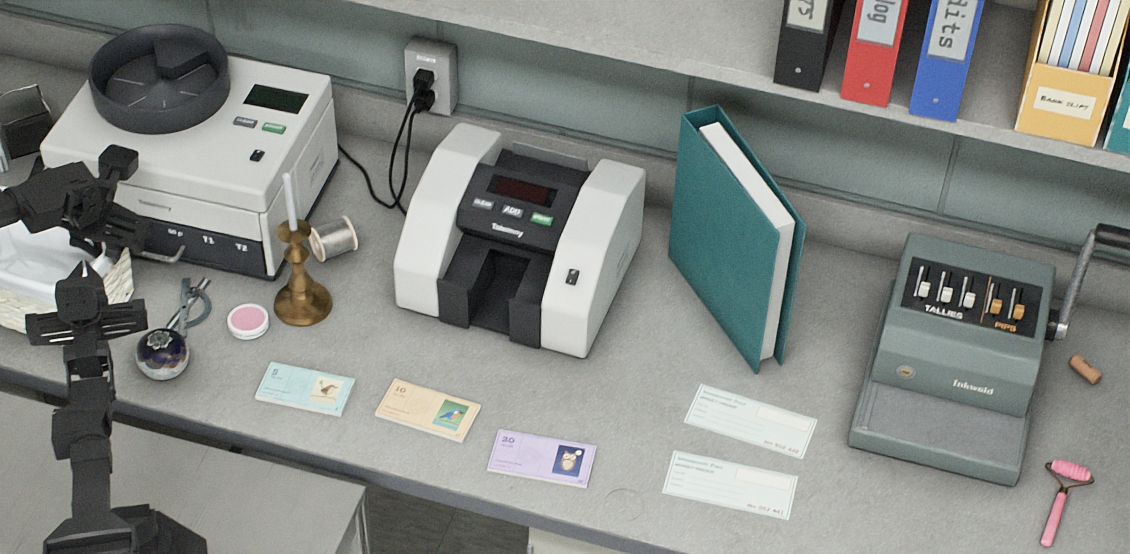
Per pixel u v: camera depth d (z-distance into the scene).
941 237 2.668
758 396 2.537
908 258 2.518
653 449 2.466
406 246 2.554
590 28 2.295
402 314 2.630
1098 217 2.567
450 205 2.548
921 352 2.425
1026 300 2.465
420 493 2.434
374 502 3.498
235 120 2.621
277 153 2.579
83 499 1.979
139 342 2.508
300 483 2.423
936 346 2.418
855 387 2.553
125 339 2.583
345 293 2.657
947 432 2.434
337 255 2.711
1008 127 2.182
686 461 2.453
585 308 2.495
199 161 2.563
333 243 2.671
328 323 2.614
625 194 2.547
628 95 2.681
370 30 2.748
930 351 2.421
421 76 2.699
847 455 2.467
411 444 2.462
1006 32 2.313
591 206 2.535
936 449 2.416
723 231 2.509
